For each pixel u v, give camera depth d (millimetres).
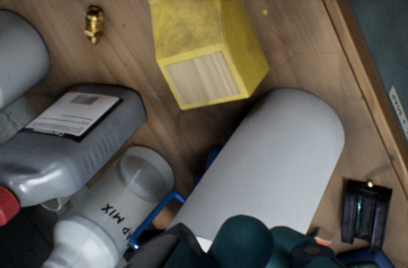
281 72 565
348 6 517
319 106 550
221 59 513
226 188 449
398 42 714
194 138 681
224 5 508
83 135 602
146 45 629
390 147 556
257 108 561
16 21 687
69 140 595
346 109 554
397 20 728
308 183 486
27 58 680
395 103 660
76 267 603
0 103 657
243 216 186
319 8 505
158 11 548
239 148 497
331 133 542
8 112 773
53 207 758
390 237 625
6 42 662
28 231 764
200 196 454
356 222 617
